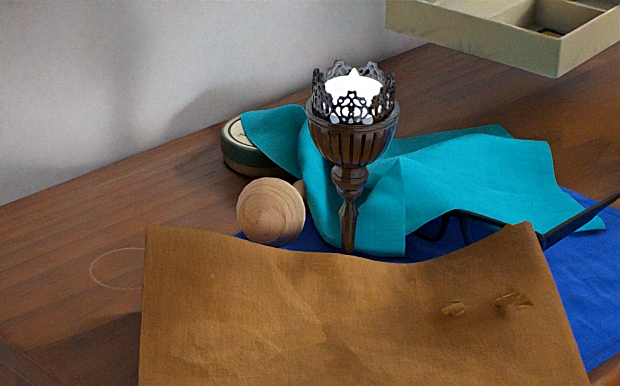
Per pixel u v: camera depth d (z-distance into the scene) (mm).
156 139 1133
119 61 1075
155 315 830
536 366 841
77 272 940
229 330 844
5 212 1013
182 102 1139
